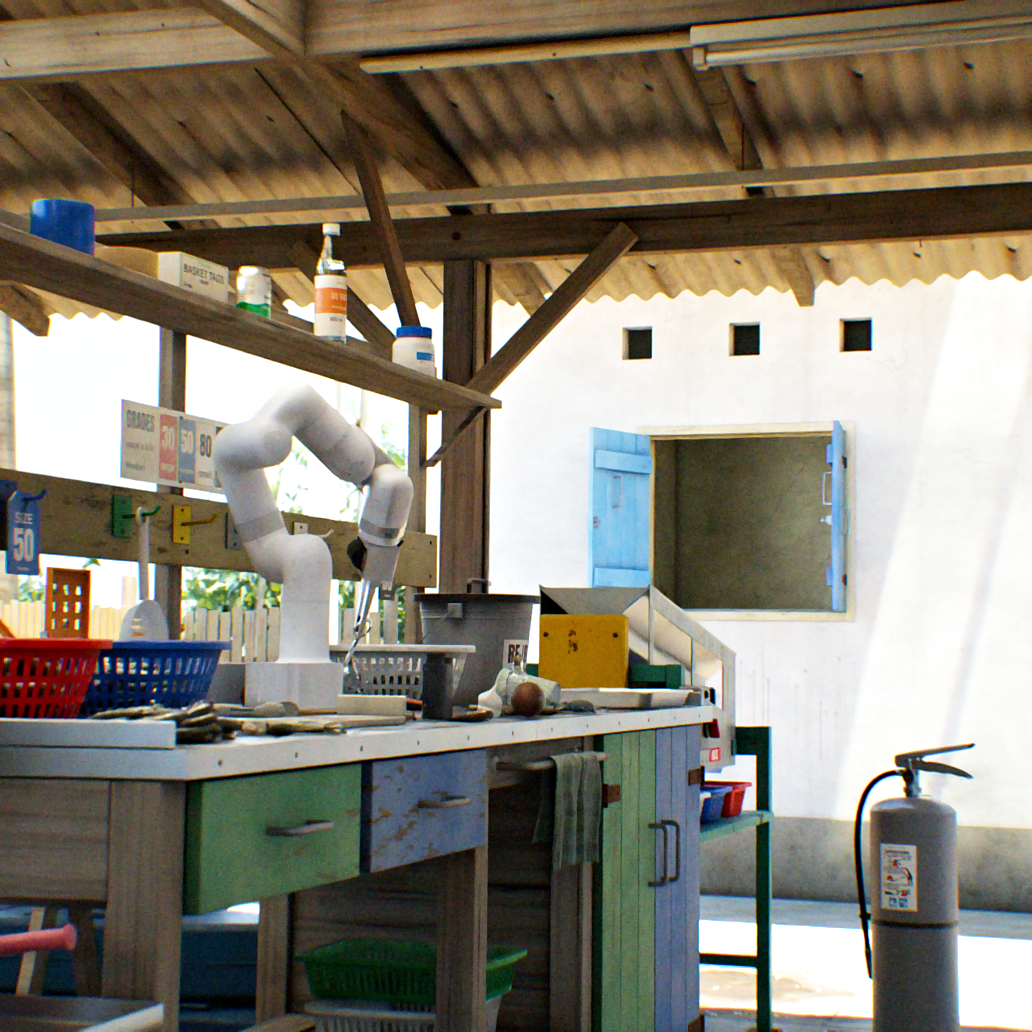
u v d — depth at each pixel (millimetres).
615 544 8639
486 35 4224
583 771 3572
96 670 3398
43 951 3849
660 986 4199
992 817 8348
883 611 8529
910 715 8470
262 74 4903
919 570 8495
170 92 5012
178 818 2364
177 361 3695
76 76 4533
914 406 8544
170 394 3679
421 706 3835
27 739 2381
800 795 8586
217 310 3465
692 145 5016
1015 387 8426
